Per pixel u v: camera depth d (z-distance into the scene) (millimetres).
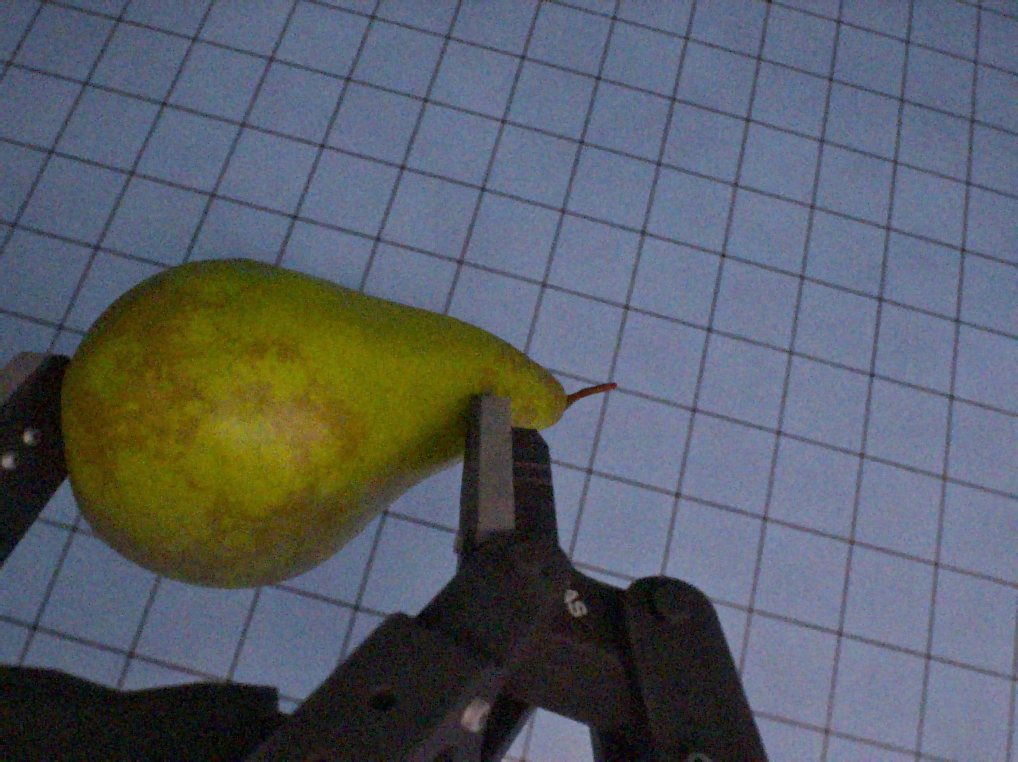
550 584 99
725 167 365
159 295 120
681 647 93
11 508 121
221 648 287
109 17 360
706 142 368
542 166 356
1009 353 350
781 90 380
